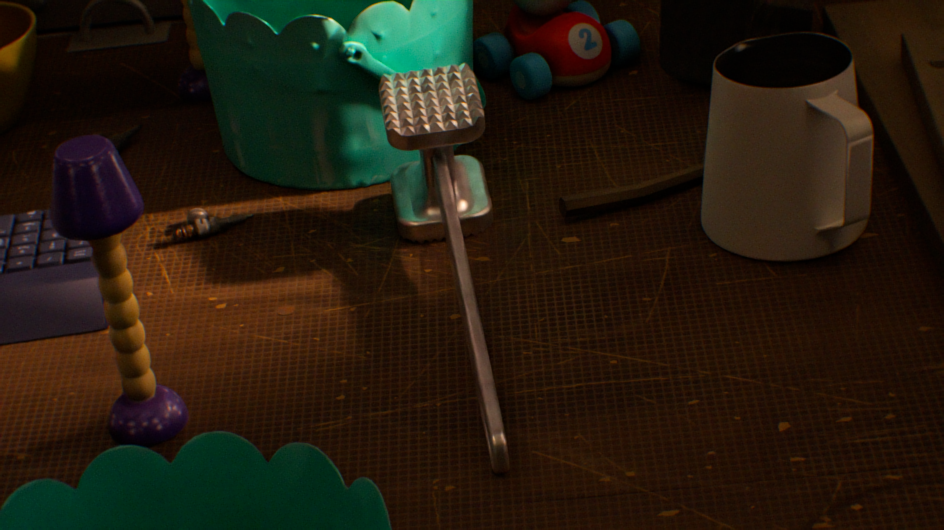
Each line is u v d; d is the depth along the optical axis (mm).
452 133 1124
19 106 1339
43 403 1062
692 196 1188
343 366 1067
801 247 1108
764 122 1078
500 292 1116
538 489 961
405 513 955
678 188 1191
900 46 1287
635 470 966
